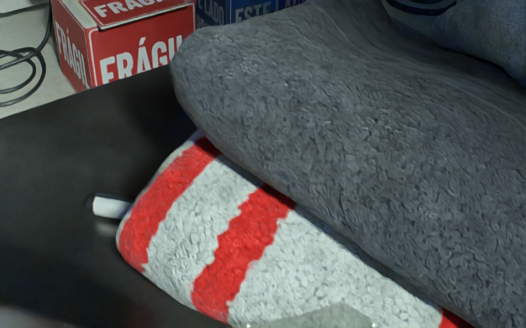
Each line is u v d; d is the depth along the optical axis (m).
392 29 0.285
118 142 0.223
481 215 0.158
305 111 0.166
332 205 0.154
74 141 0.214
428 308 0.158
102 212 0.181
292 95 0.168
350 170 0.157
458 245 0.151
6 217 0.166
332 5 0.240
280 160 0.158
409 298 0.158
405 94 0.186
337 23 0.229
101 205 0.181
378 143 0.163
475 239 0.153
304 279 0.153
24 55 0.341
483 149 0.175
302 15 0.214
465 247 0.151
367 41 0.235
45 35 0.348
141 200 0.160
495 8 0.290
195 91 0.164
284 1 0.403
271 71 0.172
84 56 0.290
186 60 0.168
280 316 0.148
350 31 0.232
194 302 0.150
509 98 0.217
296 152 0.158
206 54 0.170
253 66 0.171
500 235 0.156
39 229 0.168
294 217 0.167
